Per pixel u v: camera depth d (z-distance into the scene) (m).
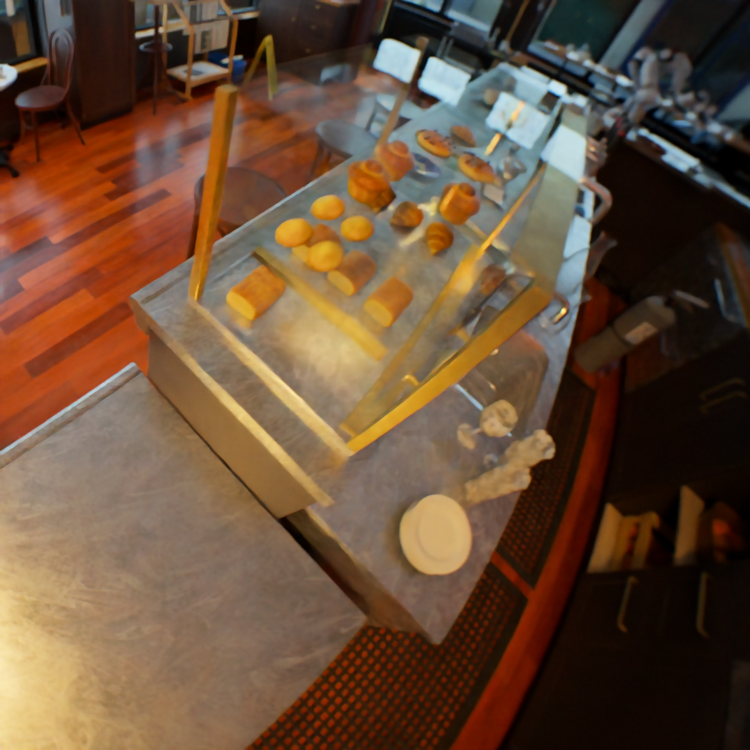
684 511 0.764
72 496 0.826
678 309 1.296
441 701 0.918
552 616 0.997
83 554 0.750
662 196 1.497
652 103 1.573
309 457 0.585
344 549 0.650
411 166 0.614
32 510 0.808
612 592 0.816
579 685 0.683
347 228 0.558
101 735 0.529
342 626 0.618
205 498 0.811
